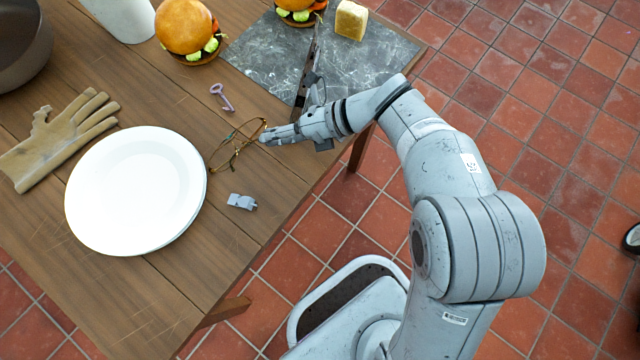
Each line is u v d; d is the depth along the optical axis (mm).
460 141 286
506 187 1393
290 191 592
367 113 459
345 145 625
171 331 513
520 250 223
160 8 605
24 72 598
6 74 572
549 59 1620
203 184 560
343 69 679
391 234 1318
